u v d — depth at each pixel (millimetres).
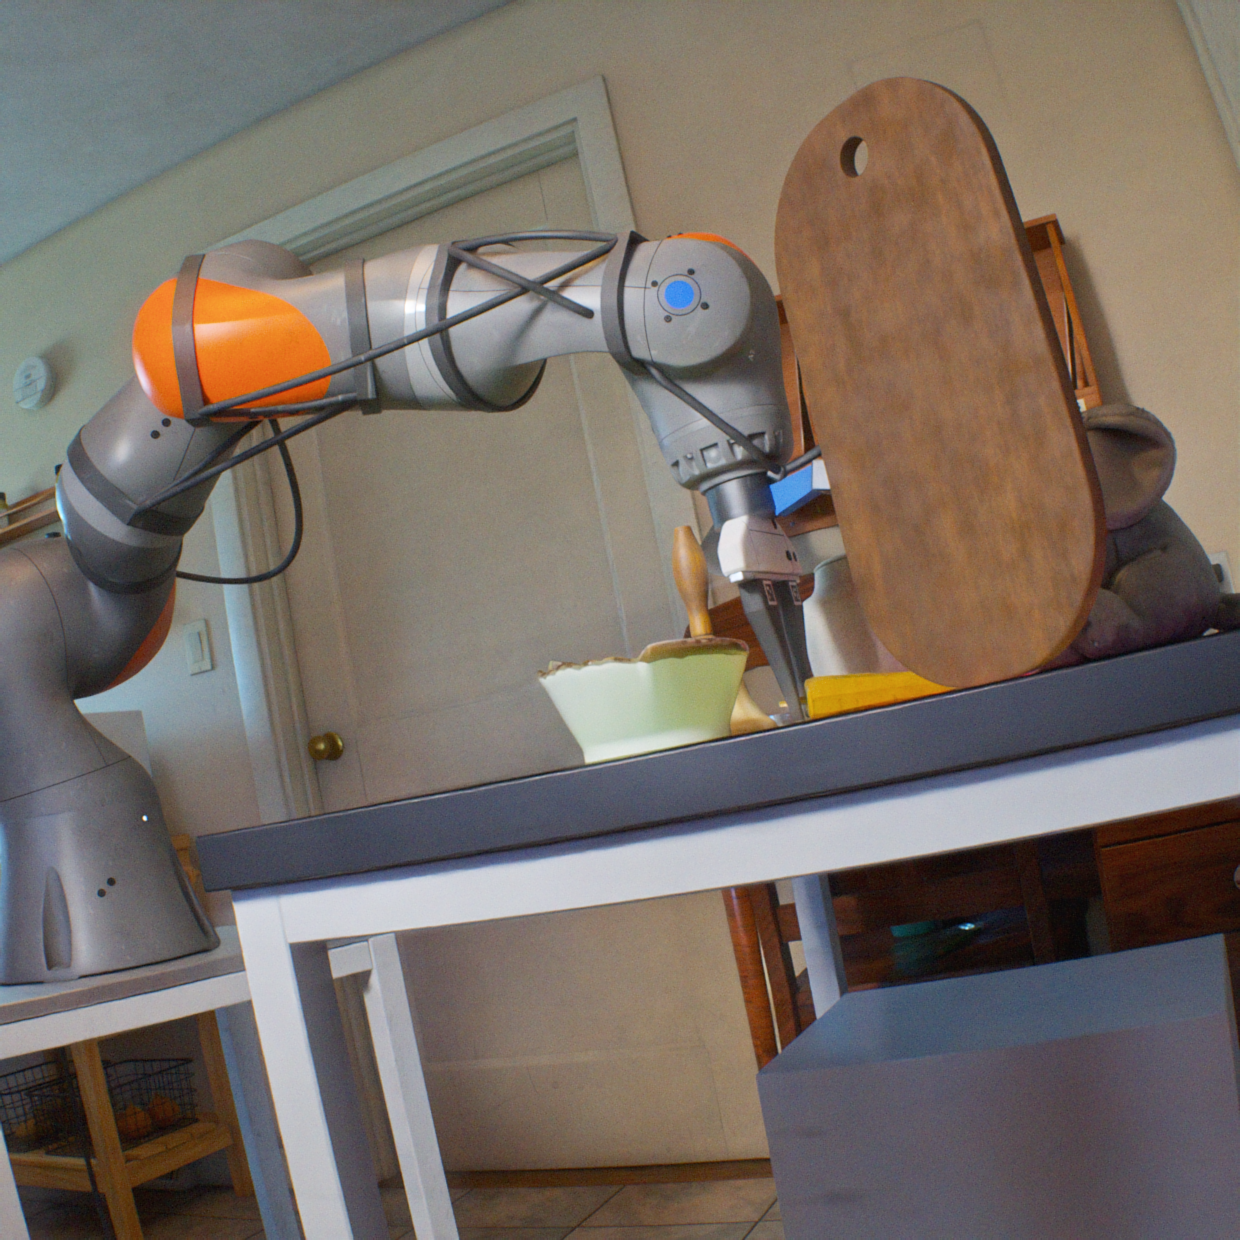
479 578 2653
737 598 1700
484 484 2654
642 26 2430
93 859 1195
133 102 2596
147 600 1252
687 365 932
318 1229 666
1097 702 498
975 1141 989
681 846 582
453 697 2671
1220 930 1529
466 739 2642
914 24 2206
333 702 2780
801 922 1489
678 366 934
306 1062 669
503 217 2640
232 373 988
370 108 2691
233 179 2844
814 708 961
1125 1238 931
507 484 2632
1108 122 2063
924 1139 1007
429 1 2486
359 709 2766
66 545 1276
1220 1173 903
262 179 2807
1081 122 2083
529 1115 2564
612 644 2528
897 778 532
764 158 2322
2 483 3137
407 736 2700
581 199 2567
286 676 2791
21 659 1200
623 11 2448
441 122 2613
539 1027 2573
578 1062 2522
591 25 2476
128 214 2983
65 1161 2410
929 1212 1002
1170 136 2019
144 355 999
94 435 1127
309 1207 669
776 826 564
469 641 2659
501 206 2643
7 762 1201
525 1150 2566
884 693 962
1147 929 1568
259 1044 2749
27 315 3123
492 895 622
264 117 2802
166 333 985
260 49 2521
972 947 1752
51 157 2726
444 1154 2645
